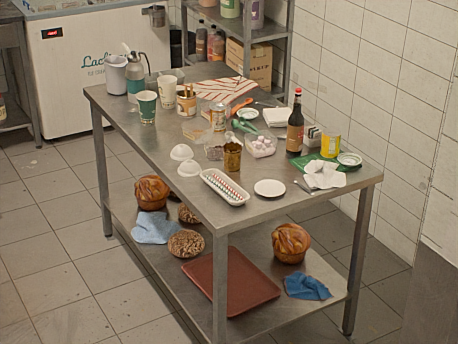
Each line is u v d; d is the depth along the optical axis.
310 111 3.989
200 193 2.526
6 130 4.372
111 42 4.416
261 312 2.882
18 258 3.573
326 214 3.944
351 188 2.609
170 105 3.104
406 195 3.443
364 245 2.859
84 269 3.502
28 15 4.079
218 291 2.530
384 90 3.382
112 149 4.542
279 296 2.967
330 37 3.647
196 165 2.634
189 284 3.025
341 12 3.516
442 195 1.701
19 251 3.621
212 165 2.697
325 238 3.750
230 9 4.067
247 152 2.788
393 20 3.204
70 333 3.126
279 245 3.101
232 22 4.041
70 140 4.636
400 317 3.242
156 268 3.114
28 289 3.373
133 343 3.077
